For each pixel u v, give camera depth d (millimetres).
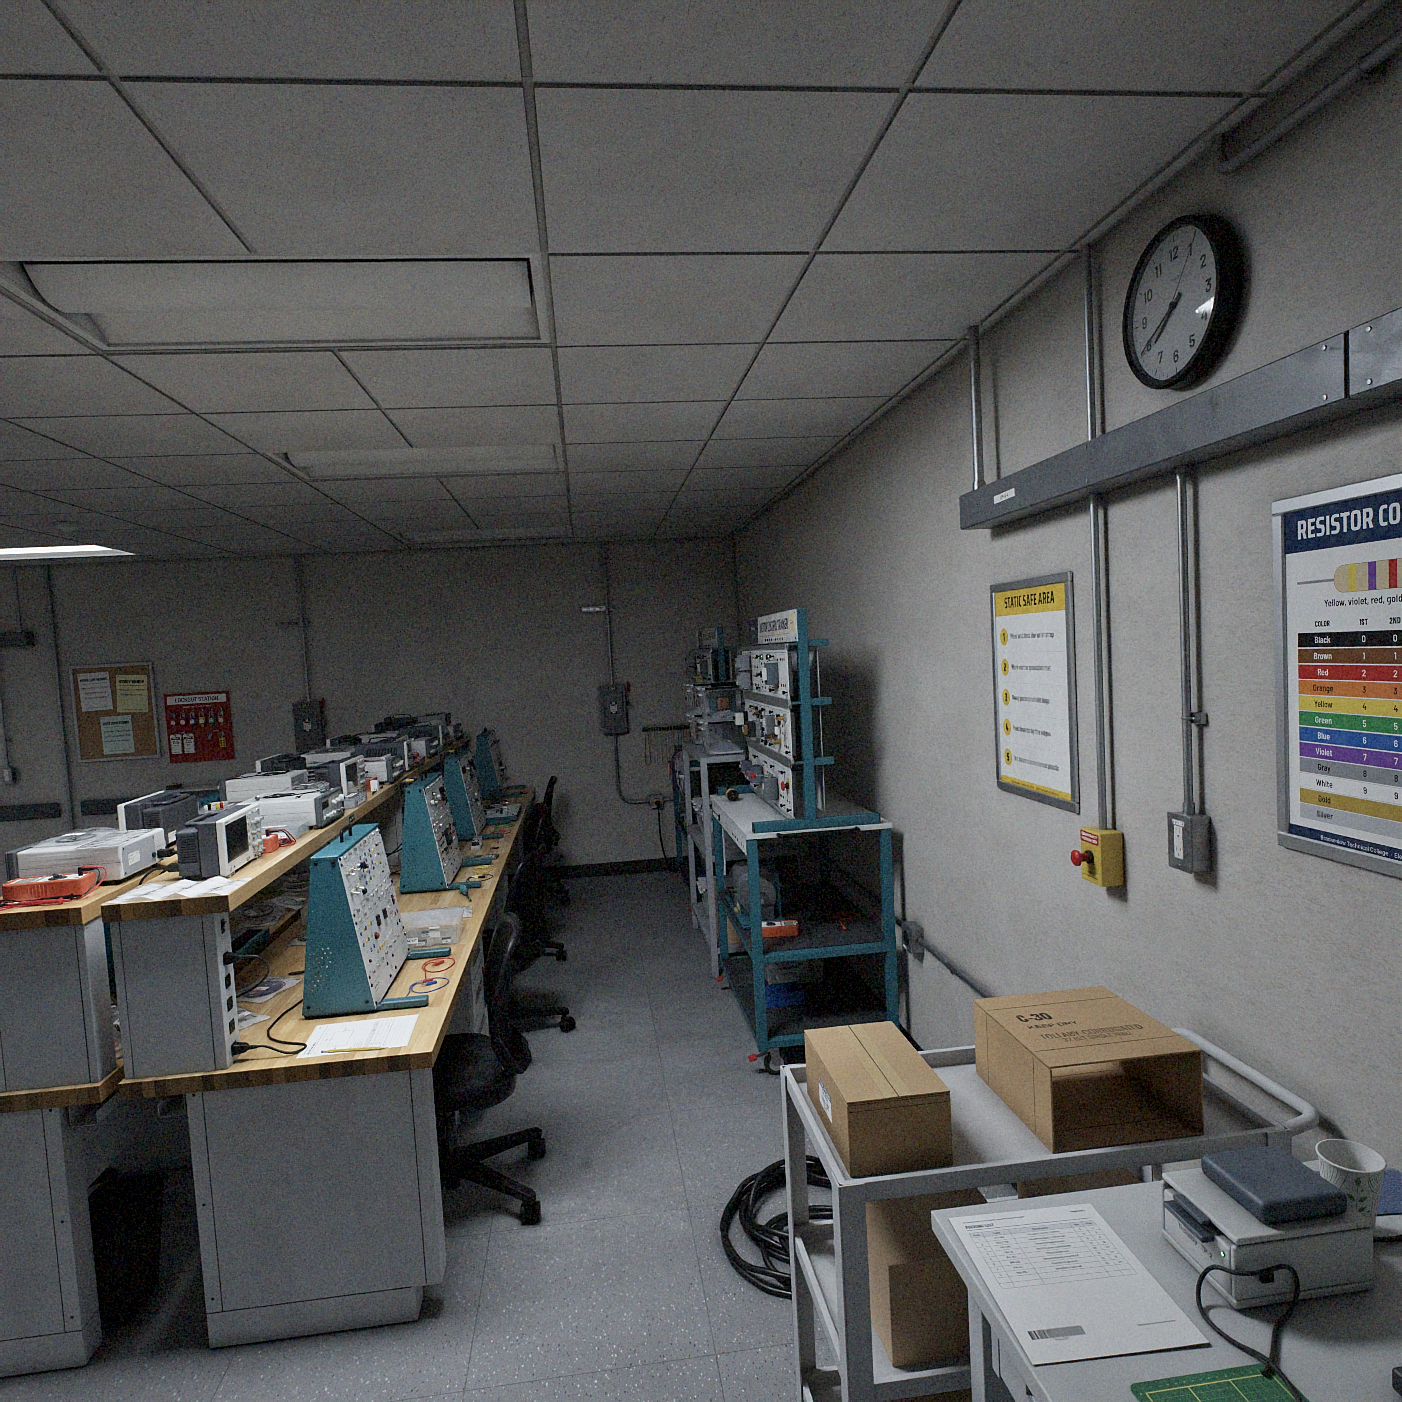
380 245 1942
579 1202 2960
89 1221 2421
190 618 6865
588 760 7277
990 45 1396
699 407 3381
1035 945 2671
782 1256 2619
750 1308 2442
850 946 3739
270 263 2139
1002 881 2863
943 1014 3437
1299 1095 1682
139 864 2550
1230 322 1712
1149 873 2096
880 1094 1547
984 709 2913
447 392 3020
